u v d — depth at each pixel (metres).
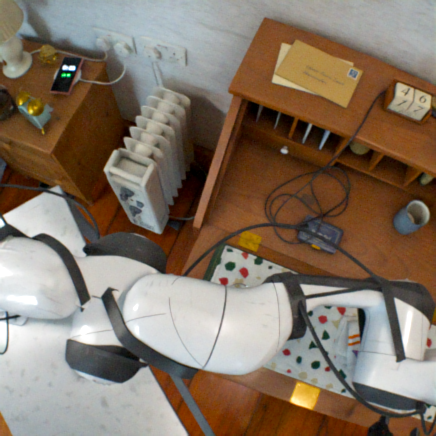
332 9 0.853
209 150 1.779
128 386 0.918
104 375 0.529
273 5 0.914
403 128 0.846
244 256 1.047
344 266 1.045
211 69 1.254
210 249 0.636
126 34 1.232
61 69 1.338
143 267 0.582
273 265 1.042
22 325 0.947
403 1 0.744
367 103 0.860
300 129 1.063
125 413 0.900
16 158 1.569
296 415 1.637
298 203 1.090
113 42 1.280
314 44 0.902
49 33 1.364
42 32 1.372
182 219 1.844
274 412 1.640
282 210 1.083
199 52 1.195
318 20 0.902
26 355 0.929
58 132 1.290
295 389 0.958
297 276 0.546
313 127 1.066
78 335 0.544
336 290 0.528
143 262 0.582
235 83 0.864
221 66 1.221
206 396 1.656
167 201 1.748
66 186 1.646
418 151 0.832
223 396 1.657
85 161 1.570
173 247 1.830
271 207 1.085
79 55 1.378
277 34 0.907
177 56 1.237
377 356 0.538
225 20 1.026
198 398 1.653
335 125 0.842
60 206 1.035
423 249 1.061
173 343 0.486
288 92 0.861
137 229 1.848
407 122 0.851
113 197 1.888
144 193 1.299
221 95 1.368
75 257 0.559
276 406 1.647
